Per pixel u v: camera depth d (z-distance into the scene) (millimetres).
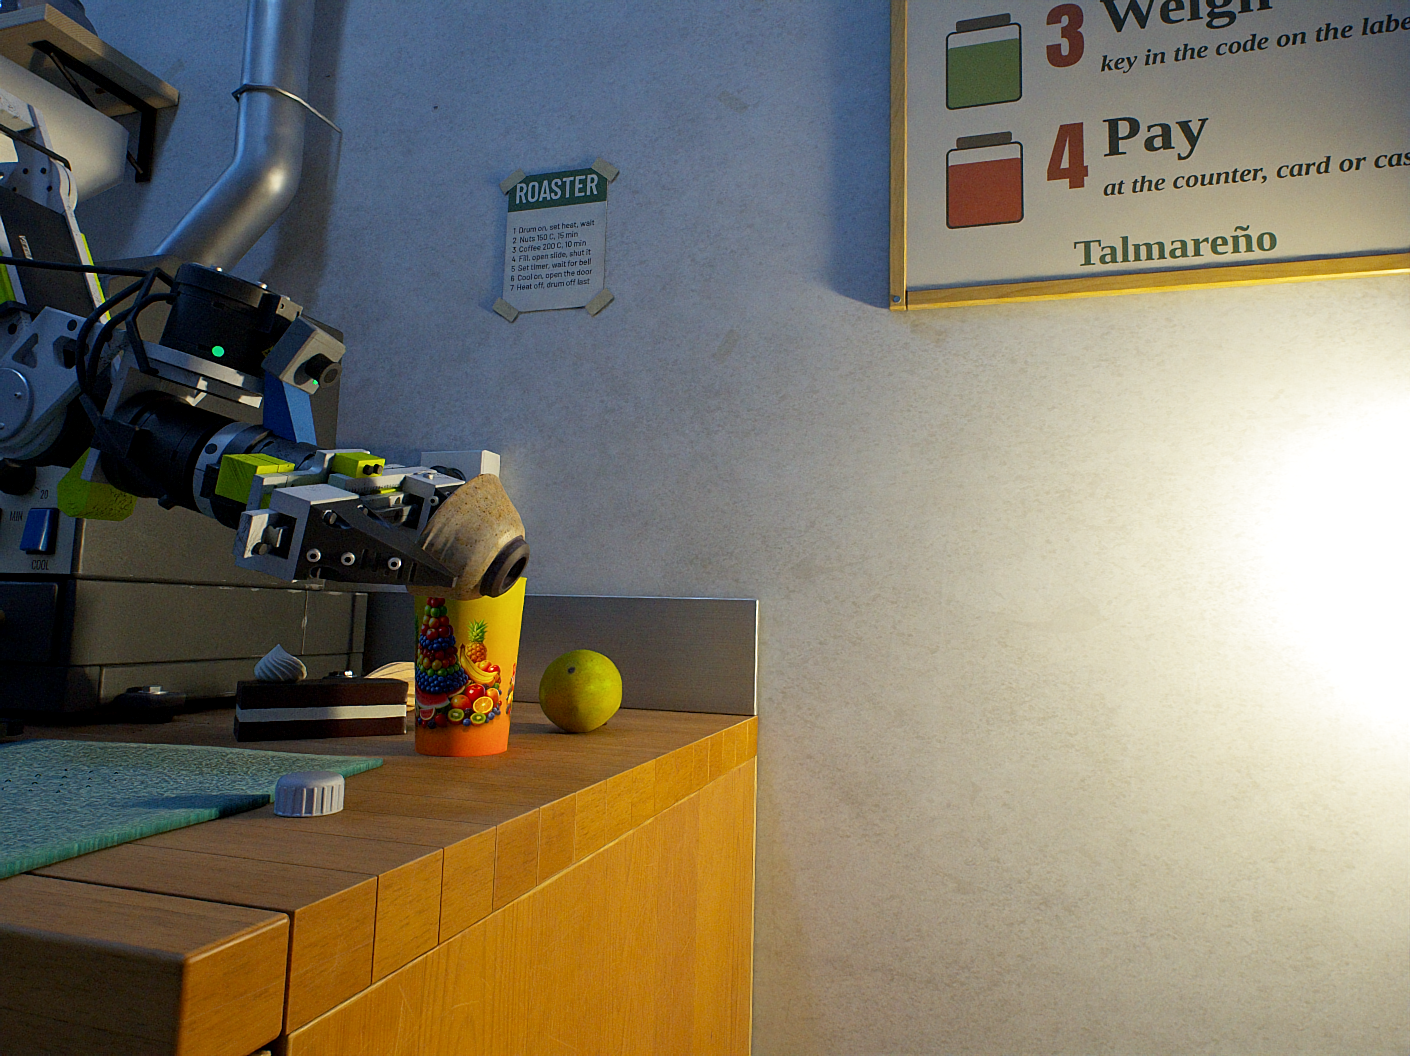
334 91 1178
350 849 373
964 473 889
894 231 925
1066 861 823
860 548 910
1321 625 786
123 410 489
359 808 449
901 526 901
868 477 916
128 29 1302
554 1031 476
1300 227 818
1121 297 865
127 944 264
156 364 488
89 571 713
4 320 513
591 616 972
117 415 487
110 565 730
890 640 891
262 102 1068
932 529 892
